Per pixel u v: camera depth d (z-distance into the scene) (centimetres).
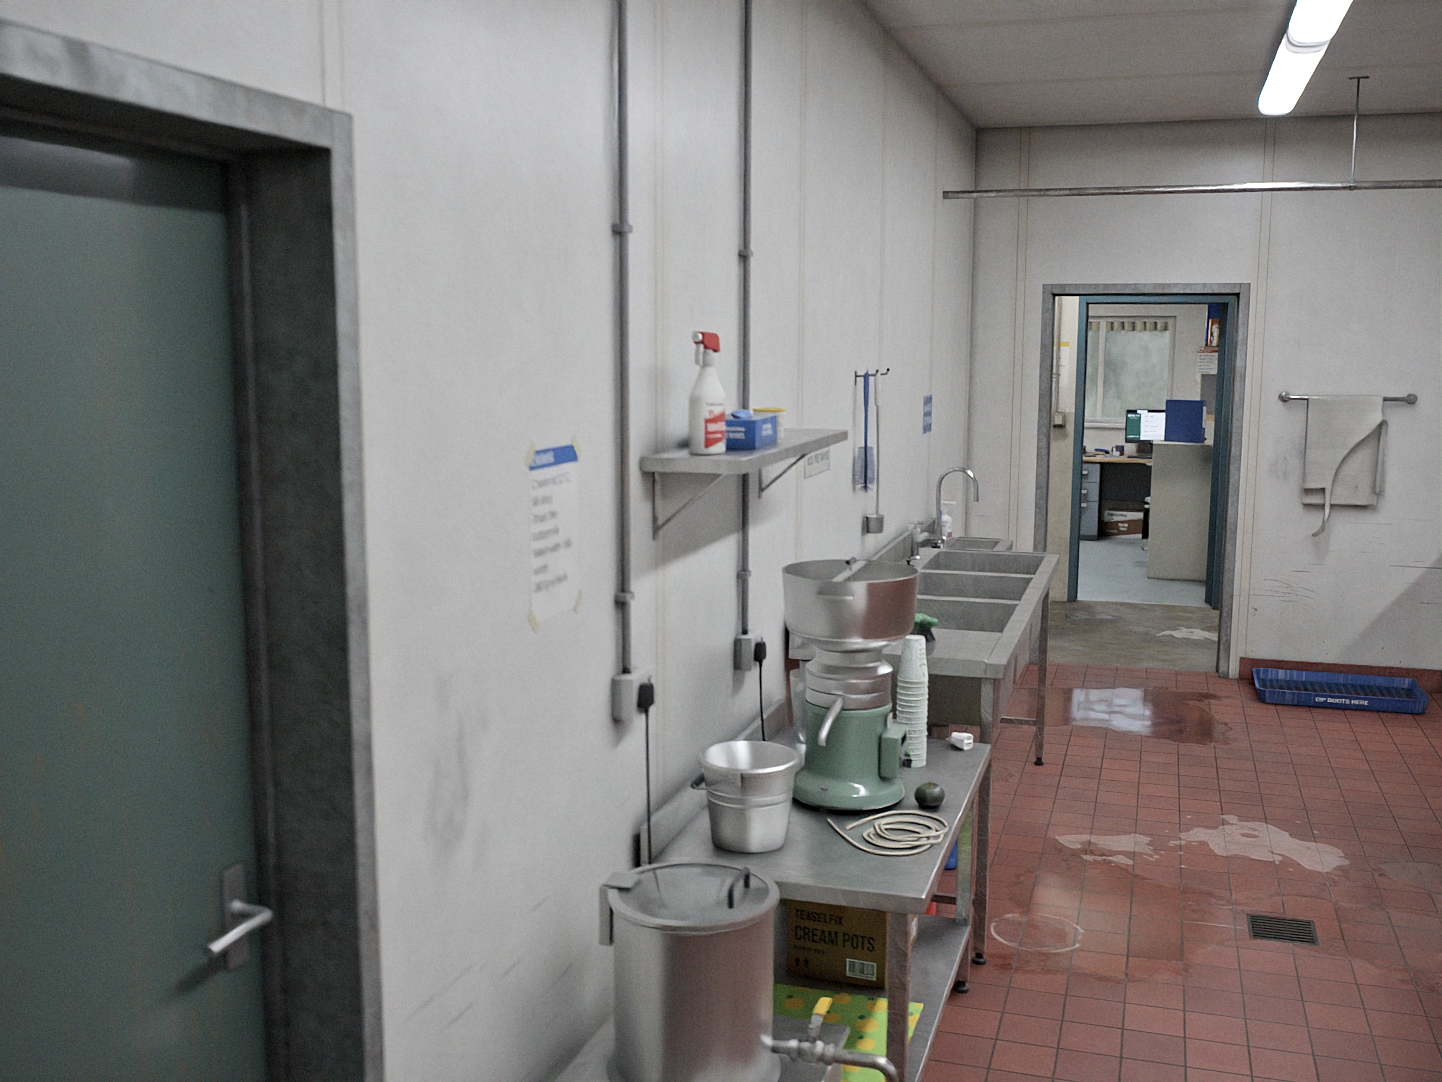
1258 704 700.0
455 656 217.9
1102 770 592.7
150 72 146.9
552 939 259.1
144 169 169.0
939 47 543.0
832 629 319.9
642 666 290.9
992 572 593.3
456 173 210.9
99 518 164.7
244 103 162.1
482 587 225.6
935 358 656.9
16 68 129.8
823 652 330.7
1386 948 419.1
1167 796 559.1
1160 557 1063.7
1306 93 638.7
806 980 353.9
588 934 276.0
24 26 130.5
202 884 185.9
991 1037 365.8
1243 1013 378.7
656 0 287.6
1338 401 712.1
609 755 282.4
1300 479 730.0
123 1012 172.3
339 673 190.1
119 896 170.8
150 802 175.4
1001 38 525.9
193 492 180.6
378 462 193.8
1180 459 1049.6
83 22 137.5
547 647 251.0
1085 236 745.3
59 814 160.6
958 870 386.0
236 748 191.6
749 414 319.5
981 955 408.9
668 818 307.3
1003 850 499.9
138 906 174.1
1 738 151.9
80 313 160.2
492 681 230.6
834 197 446.6
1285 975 401.4
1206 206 725.4
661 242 297.2
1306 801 553.0
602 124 263.7
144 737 173.8
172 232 174.4
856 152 474.3
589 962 277.2
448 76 207.2
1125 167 734.5
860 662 327.9
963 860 385.2
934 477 670.8
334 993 197.7
